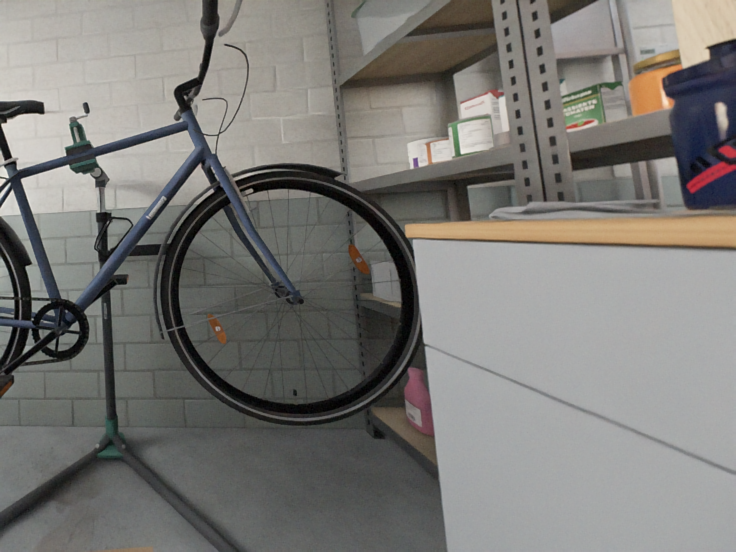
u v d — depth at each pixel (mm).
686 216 210
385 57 991
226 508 811
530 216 319
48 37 1291
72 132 843
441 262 361
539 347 273
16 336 778
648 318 212
